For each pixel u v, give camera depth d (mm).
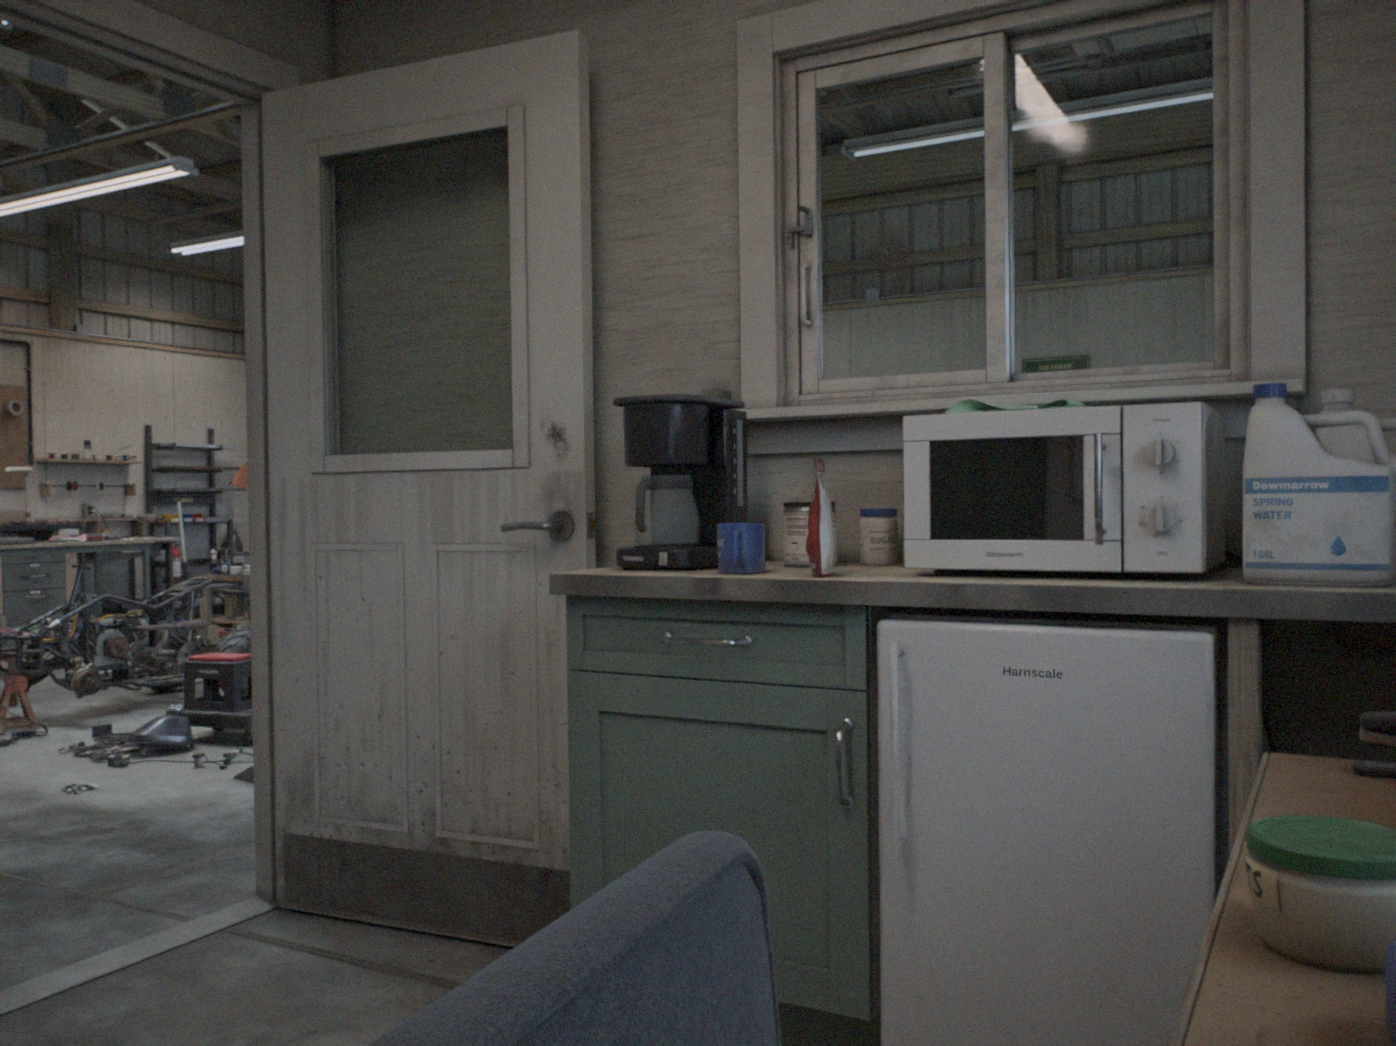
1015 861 1785
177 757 4750
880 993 1968
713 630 2064
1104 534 1802
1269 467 1661
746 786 2038
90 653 5694
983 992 1813
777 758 2008
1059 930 1755
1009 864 1789
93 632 5737
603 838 2186
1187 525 1744
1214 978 656
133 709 5897
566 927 316
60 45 9430
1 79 9507
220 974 2538
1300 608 1582
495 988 276
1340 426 1778
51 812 3913
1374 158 1962
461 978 2500
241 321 11588
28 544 7121
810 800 1980
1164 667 1675
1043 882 1765
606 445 2720
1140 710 1692
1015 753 1781
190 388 10856
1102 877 1723
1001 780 1793
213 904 2986
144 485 10438
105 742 5041
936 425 1927
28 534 9253
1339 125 1986
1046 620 1819
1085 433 1812
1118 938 1714
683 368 2616
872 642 1940
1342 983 647
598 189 2716
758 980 387
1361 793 1055
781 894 2010
